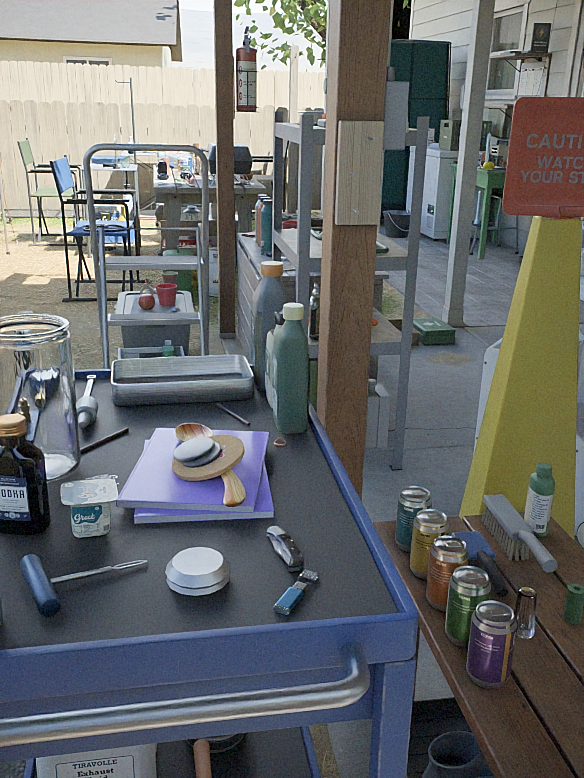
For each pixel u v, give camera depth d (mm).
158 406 1306
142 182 9154
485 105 7199
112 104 8813
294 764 1393
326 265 1520
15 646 733
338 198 1423
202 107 8979
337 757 1642
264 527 943
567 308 1819
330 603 803
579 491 2383
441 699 1762
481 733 1114
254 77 4027
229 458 1020
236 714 685
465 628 1261
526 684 1206
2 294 5356
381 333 2831
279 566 865
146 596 809
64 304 5124
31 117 8723
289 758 1405
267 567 863
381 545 888
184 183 5290
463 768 1491
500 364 1975
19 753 784
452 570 1331
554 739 1111
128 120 8897
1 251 6732
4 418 884
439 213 7626
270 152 9278
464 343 4479
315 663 762
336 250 1476
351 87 1378
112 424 1230
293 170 9253
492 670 1172
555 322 1830
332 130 1423
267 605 798
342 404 1591
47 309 4998
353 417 1605
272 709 690
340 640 758
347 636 758
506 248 7429
